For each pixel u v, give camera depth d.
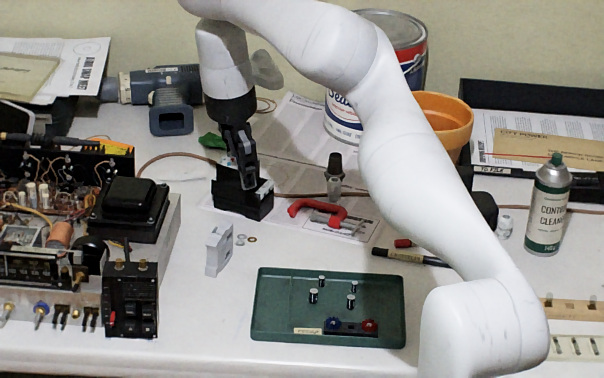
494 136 2.079
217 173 1.816
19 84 1.960
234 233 1.797
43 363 1.555
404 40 1.985
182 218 1.825
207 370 1.552
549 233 1.763
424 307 1.112
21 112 1.806
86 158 1.759
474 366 1.069
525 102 2.174
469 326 1.062
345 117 2.032
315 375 1.551
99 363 1.552
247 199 1.816
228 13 1.526
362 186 1.935
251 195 1.809
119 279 1.517
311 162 1.993
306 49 1.344
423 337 1.119
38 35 2.165
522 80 2.182
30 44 2.116
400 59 1.966
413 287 1.701
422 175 1.194
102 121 2.079
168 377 1.560
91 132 2.043
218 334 1.586
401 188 1.197
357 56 1.347
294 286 1.684
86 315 1.567
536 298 1.096
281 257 1.749
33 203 1.706
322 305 1.649
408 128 1.238
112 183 1.695
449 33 2.138
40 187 1.715
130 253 1.643
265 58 1.740
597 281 1.738
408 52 1.968
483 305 1.075
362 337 1.567
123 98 2.111
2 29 2.161
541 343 1.086
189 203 1.863
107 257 1.580
